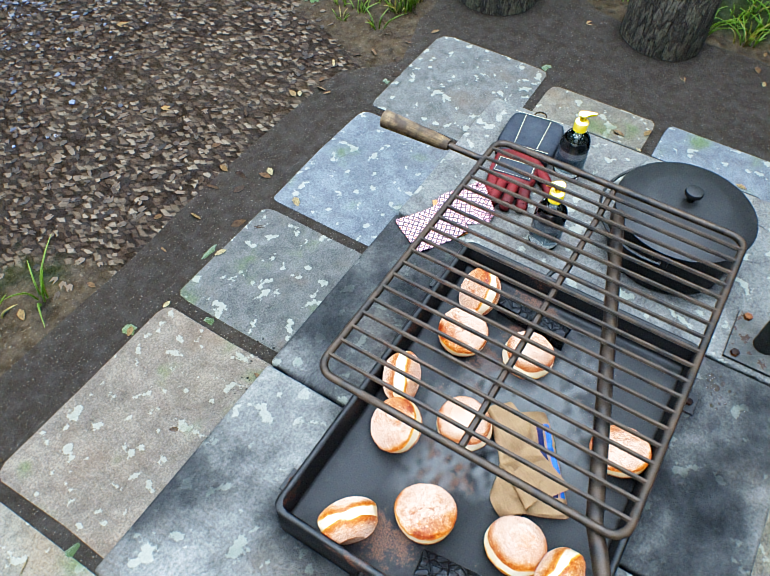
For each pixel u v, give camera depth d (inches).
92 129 92.95
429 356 49.00
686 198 51.60
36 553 59.53
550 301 33.08
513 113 66.04
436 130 94.10
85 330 73.44
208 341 72.87
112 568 40.28
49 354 71.57
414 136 40.13
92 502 62.31
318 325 50.87
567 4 113.88
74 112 94.99
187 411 67.93
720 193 52.24
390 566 40.30
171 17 109.20
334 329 50.68
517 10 111.31
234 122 94.32
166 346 72.40
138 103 96.39
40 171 87.88
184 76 100.17
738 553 41.56
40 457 64.77
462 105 97.42
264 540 41.43
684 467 44.79
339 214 84.27
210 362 71.33
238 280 77.84
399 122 40.27
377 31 108.25
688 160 91.50
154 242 81.03
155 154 90.24
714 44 107.90
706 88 101.04
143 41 105.17
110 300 75.86
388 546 40.99
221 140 92.09
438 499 40.38
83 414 67.52
